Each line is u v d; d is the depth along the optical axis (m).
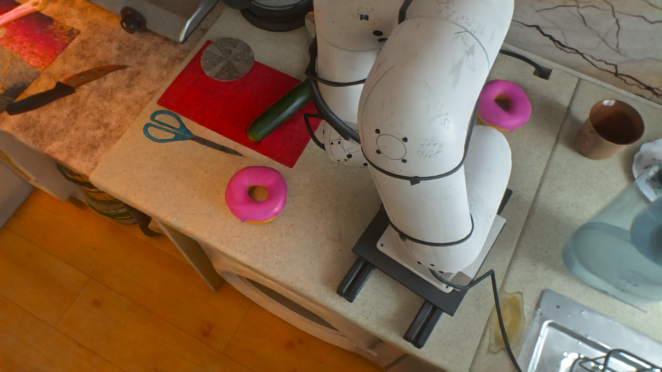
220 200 0.832
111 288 1.674
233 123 0.891
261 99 0.914
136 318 1.634
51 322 1.623
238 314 1.646
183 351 1.593
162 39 0.977
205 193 0.837
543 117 0.915
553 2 0.857
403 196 0.389
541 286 0.780
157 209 0.823
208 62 0.943
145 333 1.615
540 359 0.737
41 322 1.622
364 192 0.843
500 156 0.517
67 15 0.999
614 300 0.773
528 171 0.866
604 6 0.818
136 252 1.729
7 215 1.763
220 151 0.871
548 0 0.858
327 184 0.848
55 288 1.671
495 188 0.507
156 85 0.931
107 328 1.619
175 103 0.907
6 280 1.679
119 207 1.608
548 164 0.875
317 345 1.609
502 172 0.516
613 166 0.874
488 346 0.740
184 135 0.877
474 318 0.757
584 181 0.860
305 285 0.774
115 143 0.876
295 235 0.808
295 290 0.778
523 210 0.835
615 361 0.738
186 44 0.973
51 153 0.867
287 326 1.633
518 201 0.842
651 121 0.916
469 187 0.496
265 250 0.797
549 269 0.792
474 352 0.736
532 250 0.805
